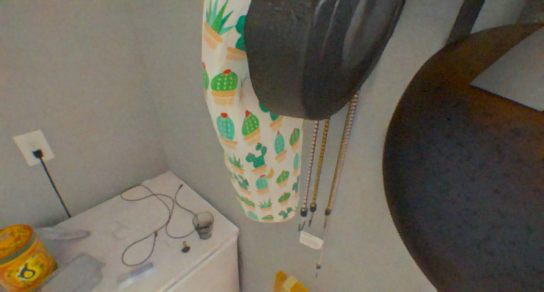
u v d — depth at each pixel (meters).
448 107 0.251
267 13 0.205
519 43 0.213
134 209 1.192
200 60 0.865
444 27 0.386
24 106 0.949
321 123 0.615
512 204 0.197
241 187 0.436
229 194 1.100
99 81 1.092
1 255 0.770
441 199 0.249
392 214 0.358
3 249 0.787
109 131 1.201
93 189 1.254
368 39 0.293
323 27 0.209
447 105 0.253
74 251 1.006
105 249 1.014
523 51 0.208
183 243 1.020
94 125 1.145
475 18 0.322
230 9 0.231
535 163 0.186
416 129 0.286
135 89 1.212
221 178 1.094
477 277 0.233
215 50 0.259
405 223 0.317
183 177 1.410
